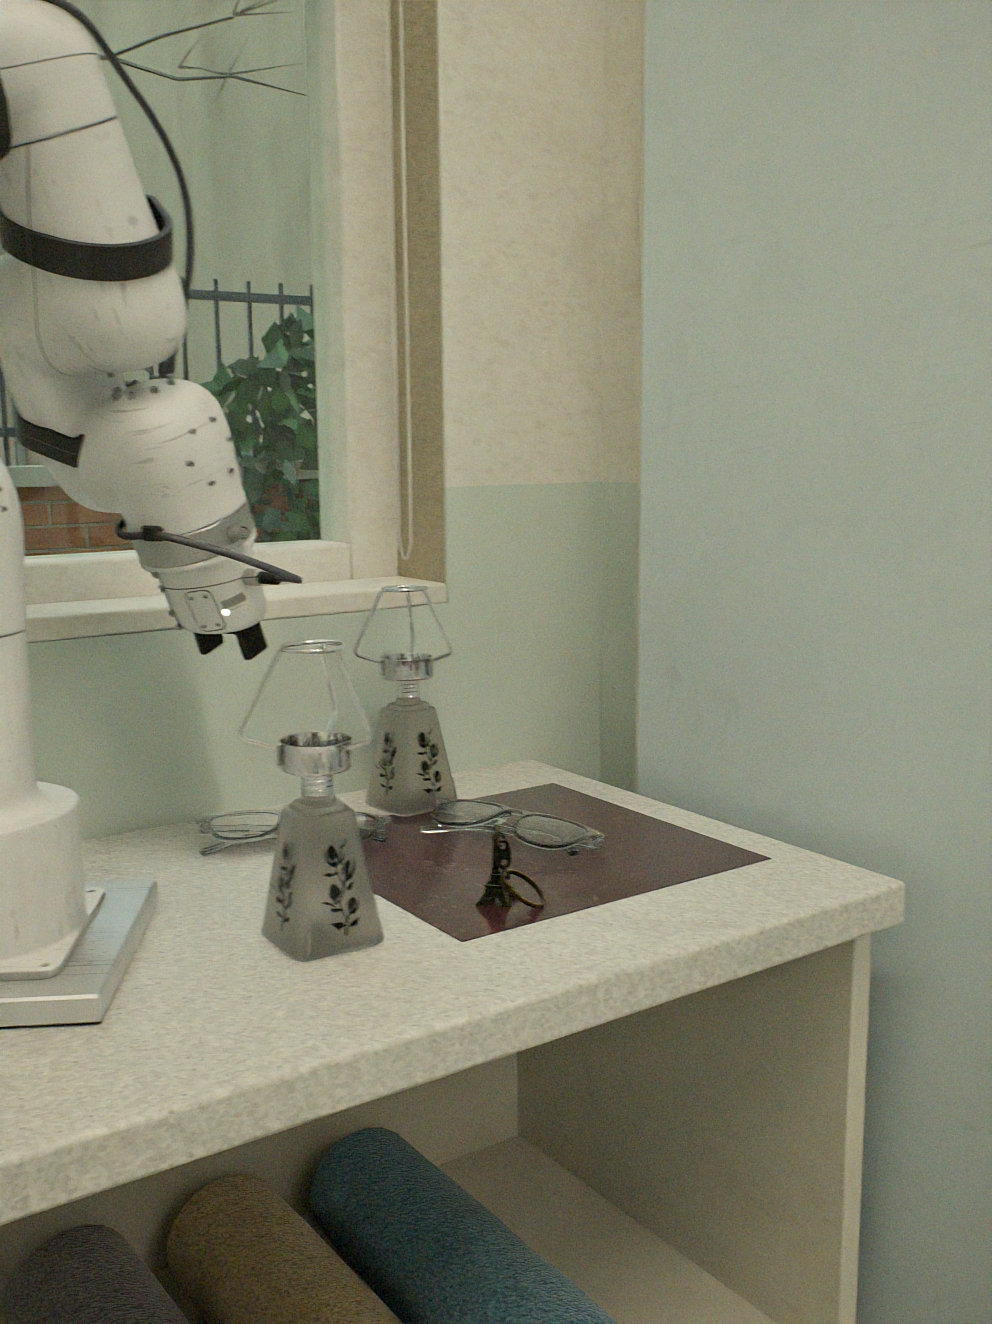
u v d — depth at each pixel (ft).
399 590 3.306
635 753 3.683
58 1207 3.242
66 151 2.317
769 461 3.157
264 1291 2.907
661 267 3.393
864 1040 2.938
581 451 3.908
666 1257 3.457
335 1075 2.060
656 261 3.406
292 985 2.328
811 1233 3.074
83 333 2.462
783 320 3.075
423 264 3.632
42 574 3.309
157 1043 2.109
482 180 3.587
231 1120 1.964
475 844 3.111
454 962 2.423
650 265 3.427
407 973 2.376
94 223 2.378
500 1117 4.026
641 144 3.405
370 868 2.945
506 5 3.556
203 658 3.308
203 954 2.471
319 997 2.277
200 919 2.651
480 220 3.600
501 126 3.598
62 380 2.656
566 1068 3.825
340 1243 3.316
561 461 3.871
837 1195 2.993
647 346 3.468
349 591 3.527
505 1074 4.014
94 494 2.702
